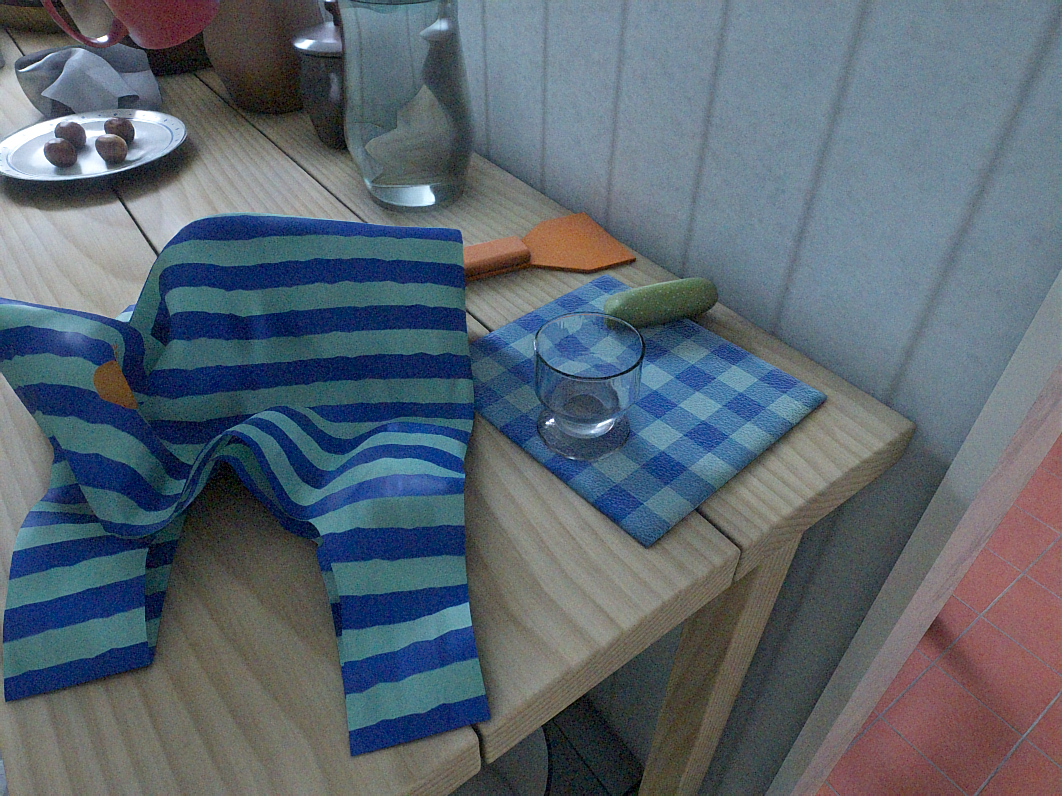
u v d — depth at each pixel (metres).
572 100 0.618
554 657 0.337
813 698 0.669
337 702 0.320
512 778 1.014
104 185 0.699
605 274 0.585
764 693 0.732
